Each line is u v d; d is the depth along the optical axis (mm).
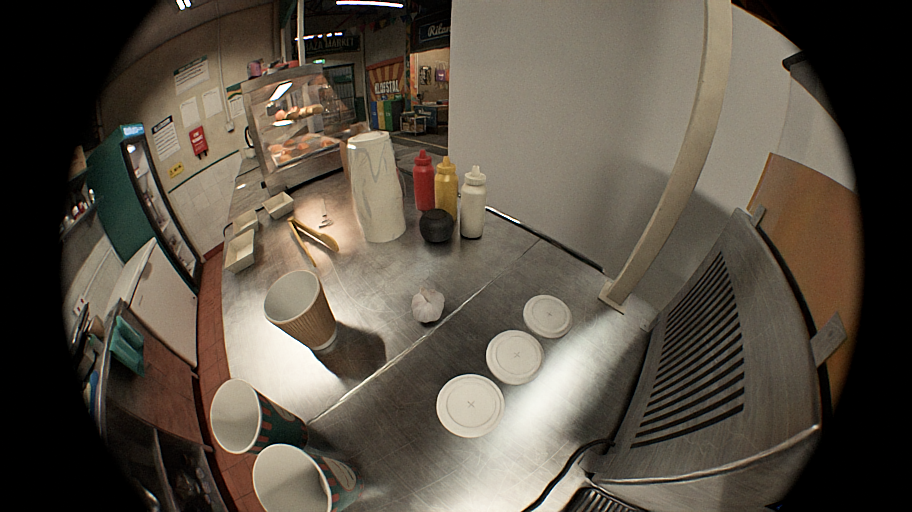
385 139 399
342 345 331
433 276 456
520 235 569
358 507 151
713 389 99
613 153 472
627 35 256
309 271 301
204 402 671
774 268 70
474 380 295
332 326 323
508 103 605
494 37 482
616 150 462
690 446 80
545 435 240
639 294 592
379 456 213
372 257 491
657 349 272
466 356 334
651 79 291
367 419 249
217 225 1667
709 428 73
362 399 270
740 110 153
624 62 311
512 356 326
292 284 306
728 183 263
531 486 186
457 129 805
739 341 94
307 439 206
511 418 262
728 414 62
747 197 230
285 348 309
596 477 165
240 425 144
